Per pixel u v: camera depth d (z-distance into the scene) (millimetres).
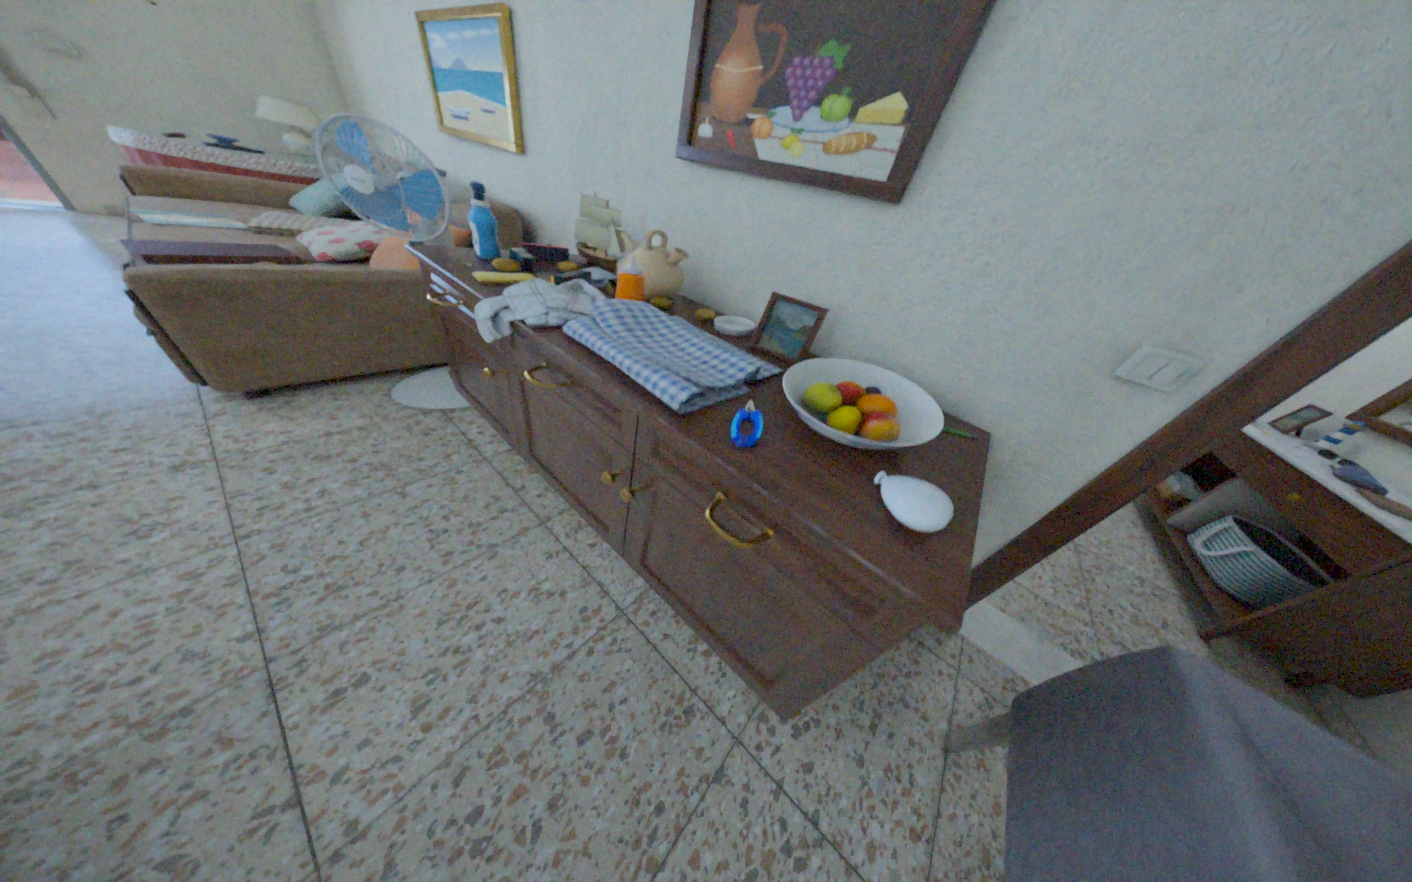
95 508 716
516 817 504
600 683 658
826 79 653
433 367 1401
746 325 911
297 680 572
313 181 1986
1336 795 340
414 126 1824
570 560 848
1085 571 1235
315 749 516
